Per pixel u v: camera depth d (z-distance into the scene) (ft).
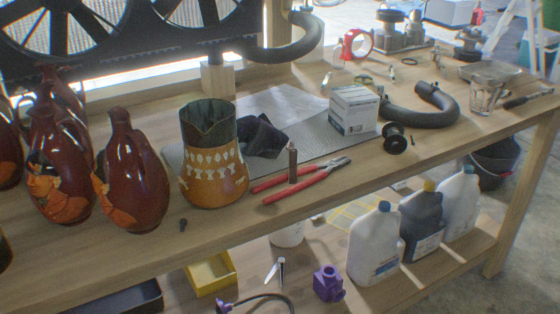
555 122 3.993
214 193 2.178
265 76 4.089
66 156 1.970
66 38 2.728
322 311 4.060
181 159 2.760
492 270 5.106
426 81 4.032
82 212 2.118
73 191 2.018
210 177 2.157
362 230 4.046
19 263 1.942
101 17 2.749
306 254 4.734
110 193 1.920
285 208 2.354
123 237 2.133
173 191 2.481
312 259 4.668
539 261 5.436
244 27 3.374
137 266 1.963
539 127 4.055
